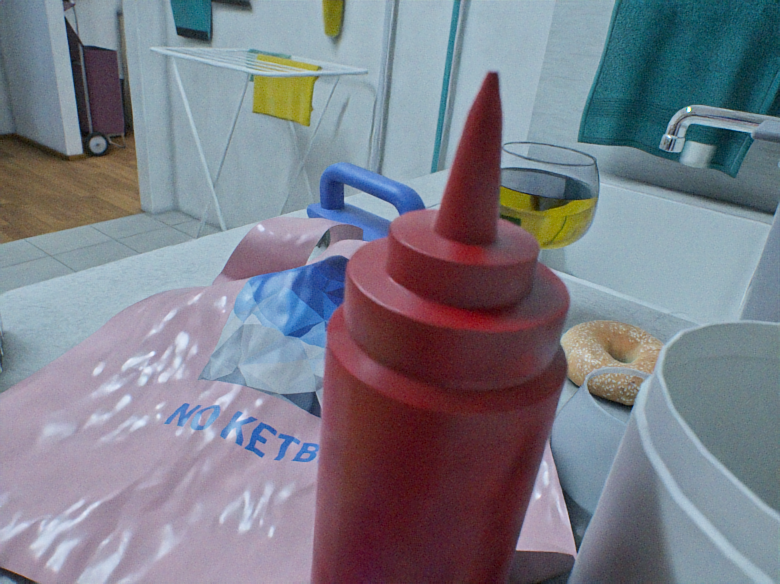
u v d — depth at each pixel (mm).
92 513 242
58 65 3509
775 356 162
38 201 3039
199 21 2507
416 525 117
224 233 566
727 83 791
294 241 443
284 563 229
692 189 925
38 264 2385
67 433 292
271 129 2502
